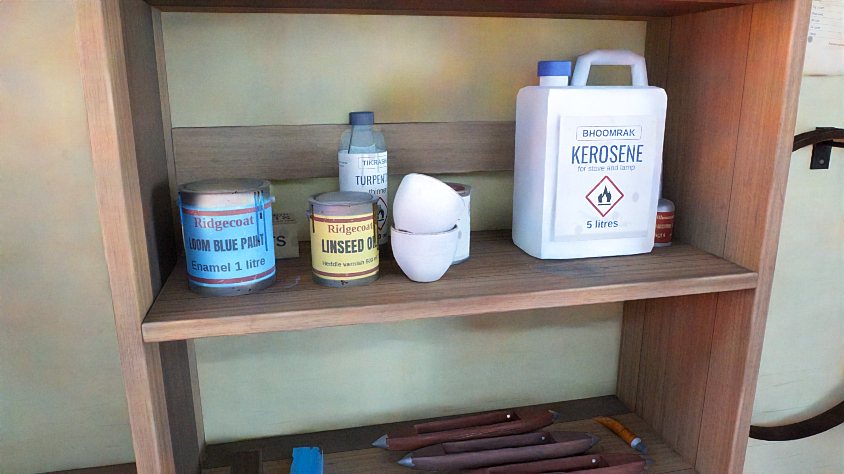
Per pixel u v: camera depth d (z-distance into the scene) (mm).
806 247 1184
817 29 1061
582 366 1135
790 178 1135
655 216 849
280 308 663
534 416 1022
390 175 965
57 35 815
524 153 844
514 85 973
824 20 1061
